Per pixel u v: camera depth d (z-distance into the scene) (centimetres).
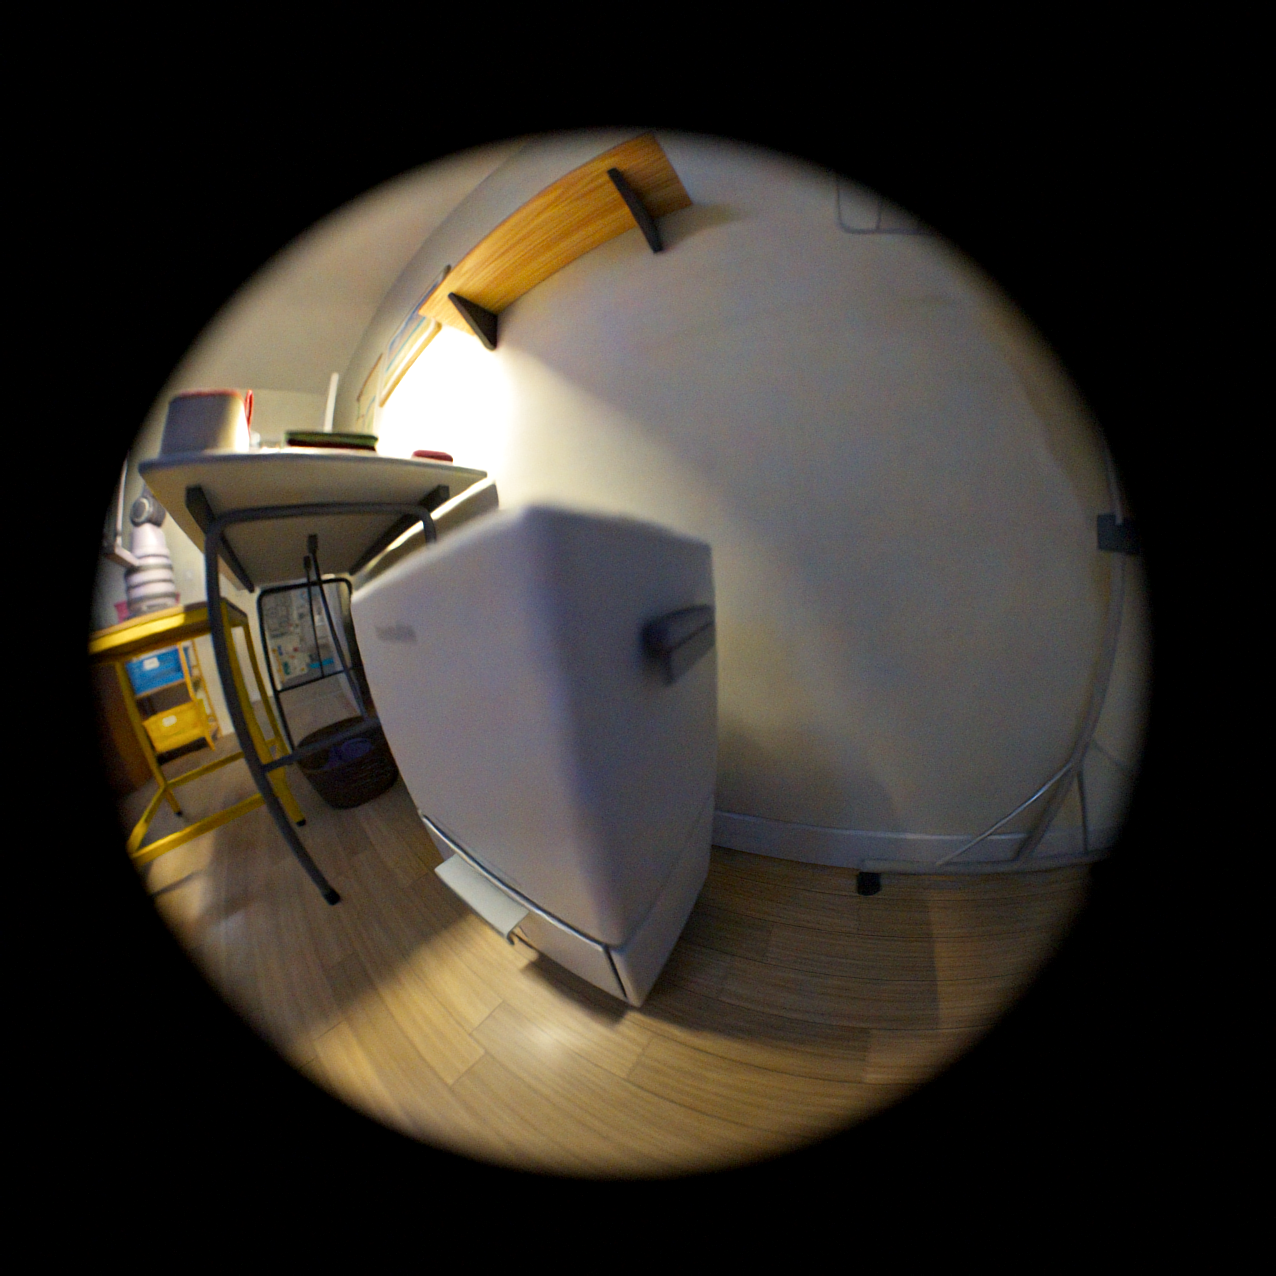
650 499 39.9
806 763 37.8
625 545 13.9
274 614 331.6
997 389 11.0
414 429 67.4
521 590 10.3
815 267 15.9
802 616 33.9
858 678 31.8
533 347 40.8
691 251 21.9
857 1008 14.6
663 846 20.4
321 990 14.4
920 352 15.1
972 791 24.1
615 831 14.1
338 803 56.0
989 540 18.6
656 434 36.4
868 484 25.4
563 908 17.1
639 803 16.3
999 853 20.0
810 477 28.7
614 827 14.0
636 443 38.2
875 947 21.2
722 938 30.4
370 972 20.8
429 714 18.1
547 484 48.0
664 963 25.5
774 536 33.1
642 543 15.5
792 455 28.9
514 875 19.6
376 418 83.0
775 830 41.4
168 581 25.0
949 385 15.0
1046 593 14.9
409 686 19.1
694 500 36.9
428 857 46.9
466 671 13.6
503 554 10.2
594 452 41.9
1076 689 13.0
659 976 26.2
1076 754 10.9
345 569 98.7
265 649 69.7
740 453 32.0
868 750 32.6
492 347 44.1
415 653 16.8
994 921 13.6
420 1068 10.1
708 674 28.0
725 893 38.0
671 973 26.4
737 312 24.4
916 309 12.2
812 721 36.2
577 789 12.2
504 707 12.6
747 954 27.1
